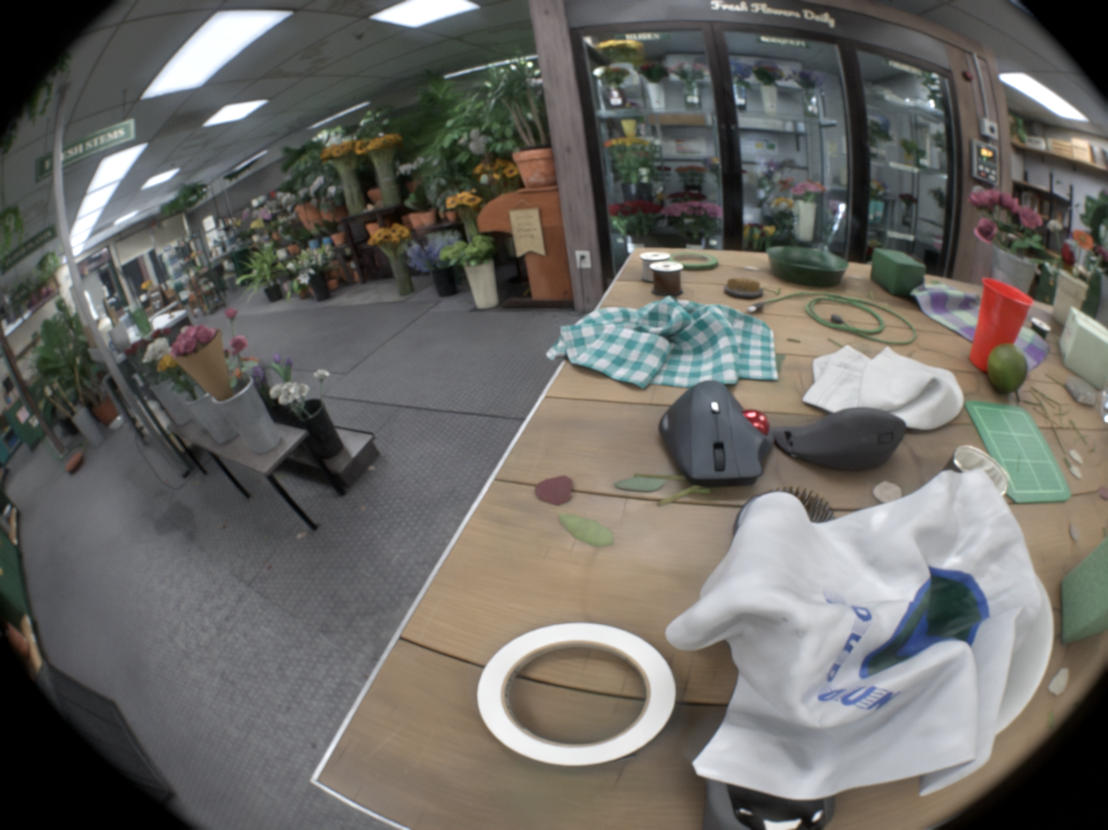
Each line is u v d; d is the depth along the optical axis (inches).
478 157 119.33
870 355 17.48
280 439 49.55
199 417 45.61
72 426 85.20
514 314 113.19
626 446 14.31
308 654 33.76
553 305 113.26
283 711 25.18
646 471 13.16
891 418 10.74
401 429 73.21
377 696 6.73
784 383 16.37
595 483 12.96
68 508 49.08
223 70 51.53
